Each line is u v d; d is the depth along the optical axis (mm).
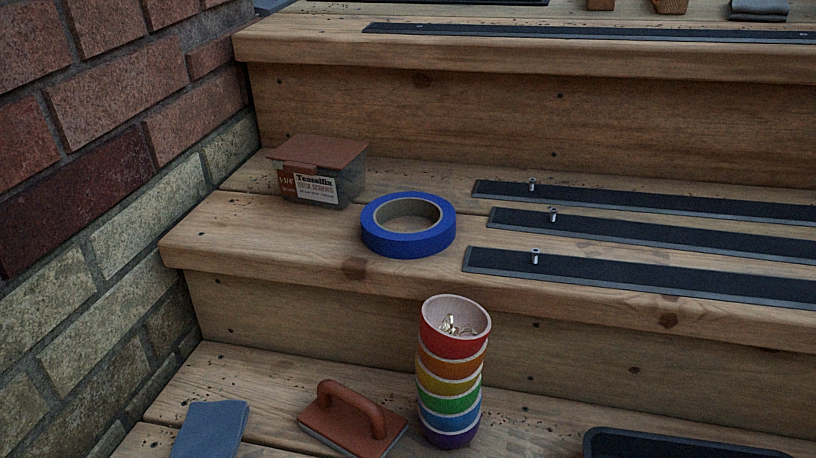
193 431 657
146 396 729
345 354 759
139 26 651
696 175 775
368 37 765
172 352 779
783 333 549
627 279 594
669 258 630
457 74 782
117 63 625
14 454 555
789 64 652
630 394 675
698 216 698
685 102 729
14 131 516
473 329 570
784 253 623
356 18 861
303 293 720
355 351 752
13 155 517
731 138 739
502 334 675
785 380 612
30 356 561
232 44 809
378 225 661
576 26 775
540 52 711
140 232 688
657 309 569
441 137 837
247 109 903
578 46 699
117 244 654
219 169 836
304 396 717
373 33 782
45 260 566
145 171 683
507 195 752
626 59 691
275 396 719
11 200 522
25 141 527
